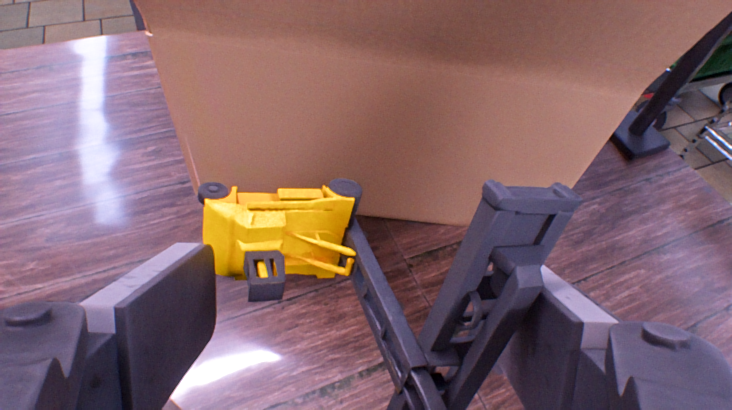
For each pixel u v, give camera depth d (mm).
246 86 283
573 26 225
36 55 478
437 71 267
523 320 78
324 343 318
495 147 314
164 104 452
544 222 69
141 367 64
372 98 286
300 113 299
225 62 270
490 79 269
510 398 308
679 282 385
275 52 262
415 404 76
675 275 390
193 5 234
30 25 1657
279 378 299
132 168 396
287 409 288
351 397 297
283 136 317
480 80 270
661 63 244
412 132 307
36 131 411
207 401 285
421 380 75
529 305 70
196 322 86
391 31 241
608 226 417
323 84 279
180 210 374
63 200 367
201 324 89
